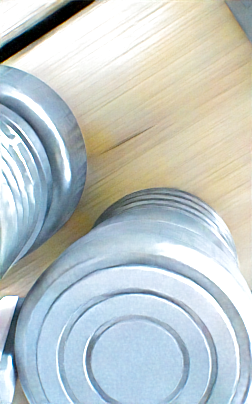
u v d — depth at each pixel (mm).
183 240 167
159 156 223
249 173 222
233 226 225
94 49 218
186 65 217
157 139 222
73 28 218
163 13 215
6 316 185
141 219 189
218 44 215
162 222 178
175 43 216
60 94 221
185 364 167
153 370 167
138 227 172
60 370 170
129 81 219
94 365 168
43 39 220
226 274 165
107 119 222
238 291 165
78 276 166
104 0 217
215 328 164
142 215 191
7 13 219
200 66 217
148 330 166
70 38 218
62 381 170
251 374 167
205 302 163
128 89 220
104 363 168
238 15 210
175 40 216
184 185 224
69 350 168
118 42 217
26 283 234
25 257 232
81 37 218
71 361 168
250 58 215
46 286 167
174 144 222
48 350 168
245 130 219
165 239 165
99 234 172
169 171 223
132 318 166
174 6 214
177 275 163
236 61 216
